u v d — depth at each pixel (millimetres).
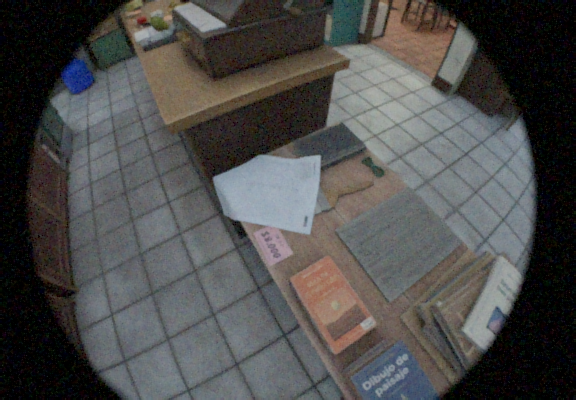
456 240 568
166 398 950
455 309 390
